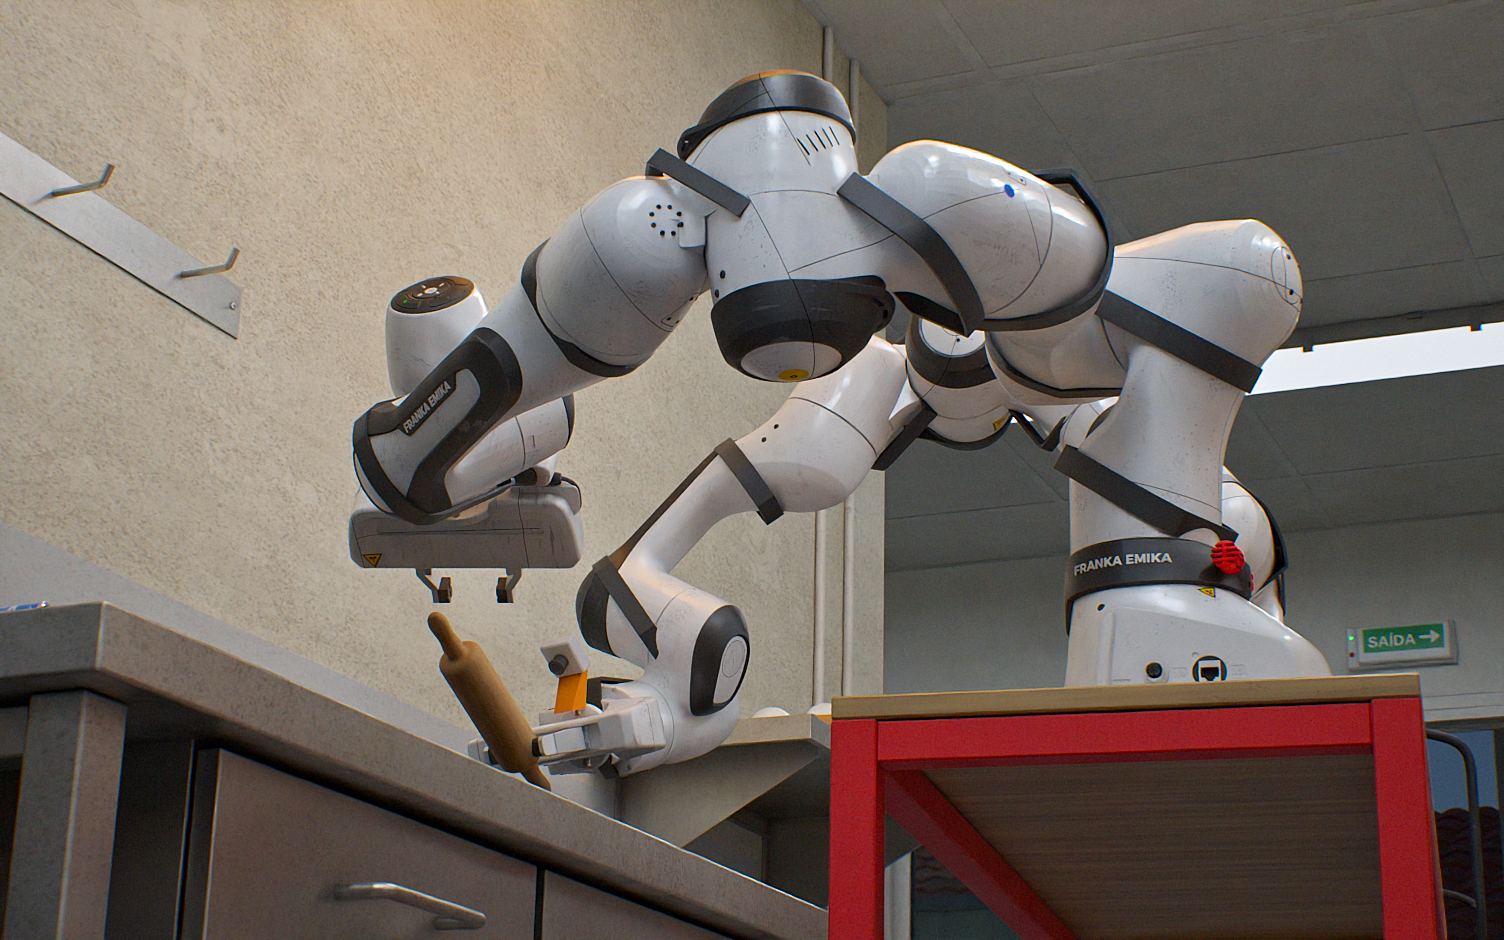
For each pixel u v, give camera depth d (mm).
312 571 2699
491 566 2254
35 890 1415
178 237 2542
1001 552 7082
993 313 1816
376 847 1704
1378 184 4837
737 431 3793
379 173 2916
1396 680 1644
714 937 2180
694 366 3674
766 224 1738
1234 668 1797
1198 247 1891
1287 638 1797
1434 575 6658
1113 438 1890
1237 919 2459
